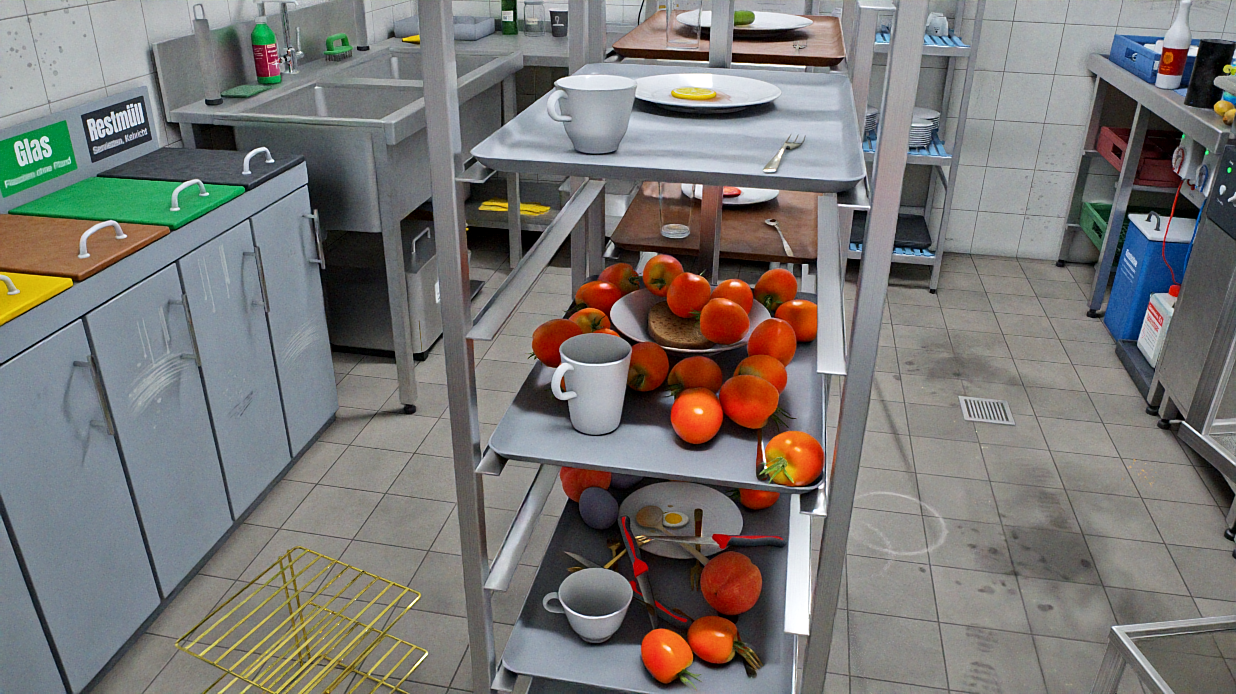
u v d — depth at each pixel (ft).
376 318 10.072
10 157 6.576
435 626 6.607
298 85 9.553
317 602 6.810
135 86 7.917
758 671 3.873
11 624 5.193
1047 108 12.394
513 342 10.727
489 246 13.555
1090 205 12.439
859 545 7.467
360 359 10.309
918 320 11.378
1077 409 9.452
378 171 8.135
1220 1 11.404
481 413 9.284
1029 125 12.537
